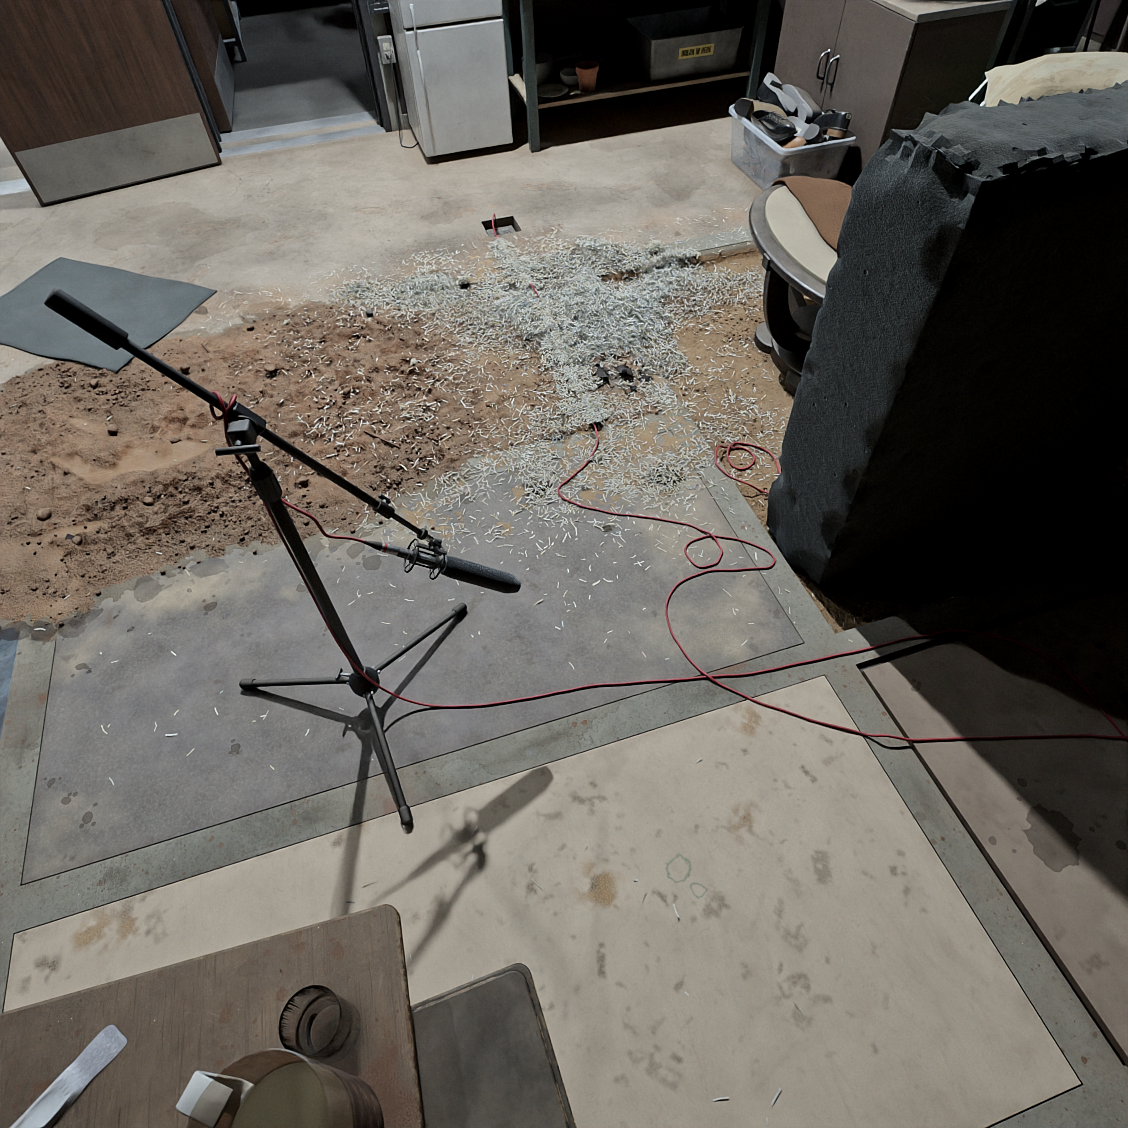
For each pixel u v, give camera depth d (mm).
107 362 2793
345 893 1575
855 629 1955
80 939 1533
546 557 2145
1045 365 1633
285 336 2873
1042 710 1779
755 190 3553
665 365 2760
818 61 3502
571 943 1500
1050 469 2037
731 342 2846
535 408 2574
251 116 4345
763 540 2160
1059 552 2149
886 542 1982
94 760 1786
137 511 2286
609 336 2767
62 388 2724
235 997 905
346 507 2292
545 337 2783
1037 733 1741
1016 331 1497
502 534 2206
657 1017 1414
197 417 2580
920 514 1936
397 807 1689
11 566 2180
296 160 3935
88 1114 836
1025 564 2124
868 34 3154
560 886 1570
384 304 3018
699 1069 1360
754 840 1618
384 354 2768
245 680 1883
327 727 1823
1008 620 1975
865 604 2053
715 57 3882
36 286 3187
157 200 3686
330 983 912
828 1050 1372
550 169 3770
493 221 3462
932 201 1278
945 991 1426
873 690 1846
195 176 3849
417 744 1786
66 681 1930
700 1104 1327
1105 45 3254
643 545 2162
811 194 2545
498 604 2044
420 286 3064
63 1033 887
